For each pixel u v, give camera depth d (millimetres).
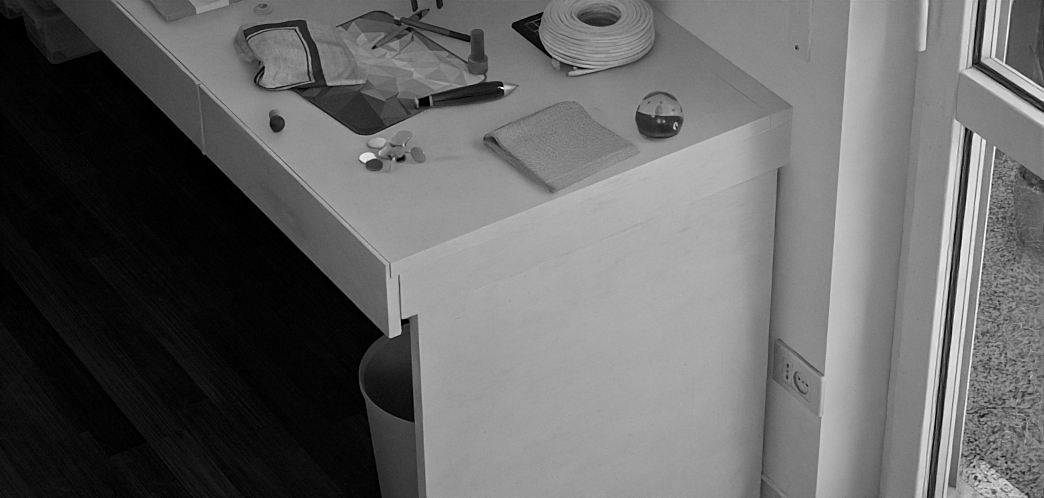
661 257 3612
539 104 3626
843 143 3546
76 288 4558
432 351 3438
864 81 3506
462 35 3766
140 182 4835
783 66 3602
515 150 3508
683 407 3807
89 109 5051
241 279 4575
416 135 3563
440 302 3401
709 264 3680
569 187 3452
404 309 3369
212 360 4381
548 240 3462
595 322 3599
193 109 3733
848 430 3887
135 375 4349
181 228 4708
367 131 3568
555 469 3707
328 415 4255
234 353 4397
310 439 4204
